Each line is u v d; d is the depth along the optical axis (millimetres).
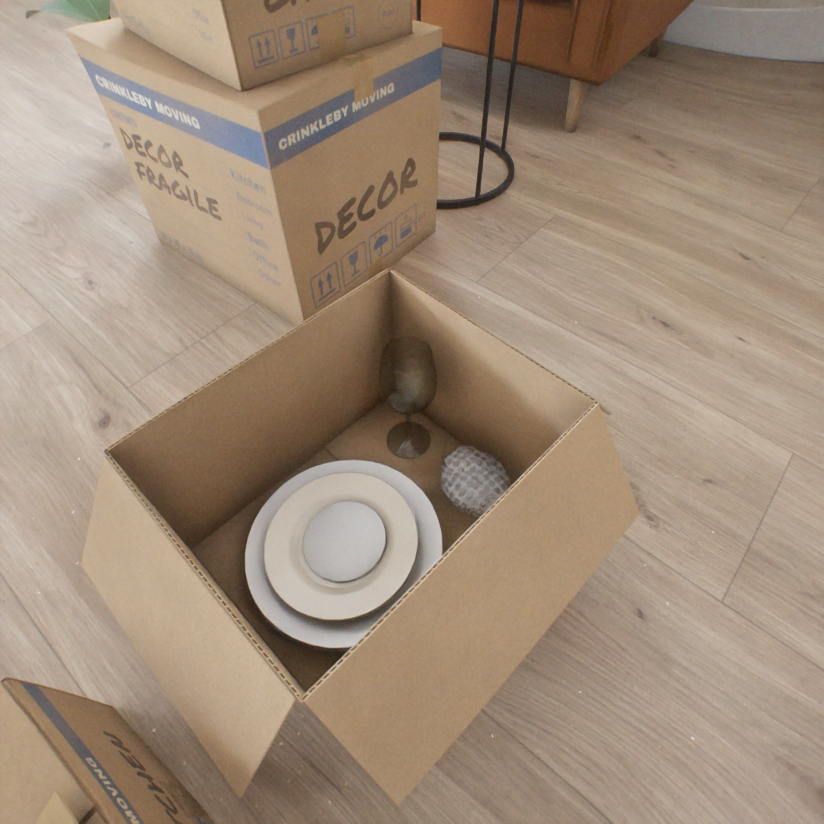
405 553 680
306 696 400
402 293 708
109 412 887
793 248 1149
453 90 1617
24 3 2022
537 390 623
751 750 594
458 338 675
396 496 726
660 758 588
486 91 1037
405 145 944
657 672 643
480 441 790
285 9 681
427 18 1397
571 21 1209
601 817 557
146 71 773
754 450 834
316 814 560
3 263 1133
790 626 672
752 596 696
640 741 599
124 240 1173
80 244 1168
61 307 1044
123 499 516
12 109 1565
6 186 1320
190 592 465
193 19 693
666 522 763
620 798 567
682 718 612
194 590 461
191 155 847
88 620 683
